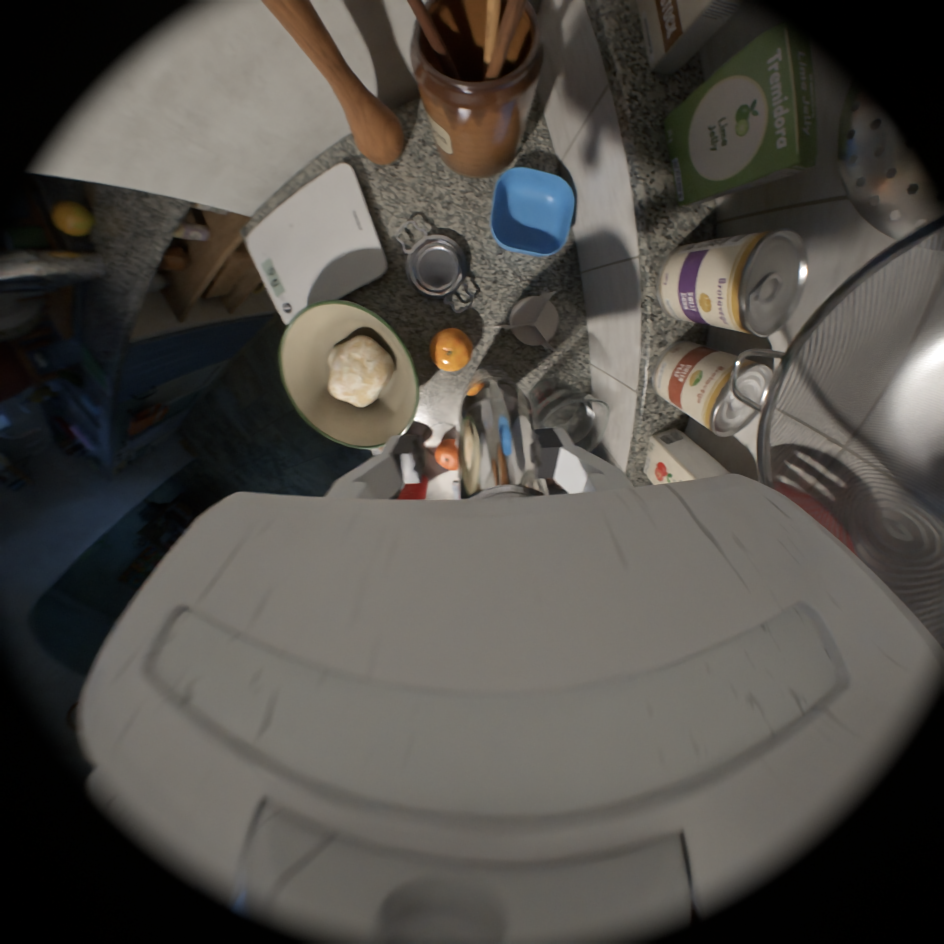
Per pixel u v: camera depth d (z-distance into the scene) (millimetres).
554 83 84
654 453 227
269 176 139
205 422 1427
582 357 325
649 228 108
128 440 592
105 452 524
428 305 283
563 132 122
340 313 232
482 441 154
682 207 92
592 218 167
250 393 1271
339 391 299
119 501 855
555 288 264
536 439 89
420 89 71
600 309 238
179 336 447
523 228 214
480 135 108
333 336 279
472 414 189
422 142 149
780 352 52
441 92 69
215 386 1209
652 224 106
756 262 59
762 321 77
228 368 1131
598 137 95
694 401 137
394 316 291
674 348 158
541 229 213
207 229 280
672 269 113
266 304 808
